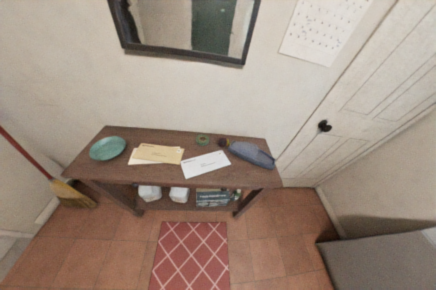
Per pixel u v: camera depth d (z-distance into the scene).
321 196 1.468
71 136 0.738
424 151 0.703
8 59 0.398
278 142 0.883
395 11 0.342
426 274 0.470
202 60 0.479
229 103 0.637
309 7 0.356
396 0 0.328
